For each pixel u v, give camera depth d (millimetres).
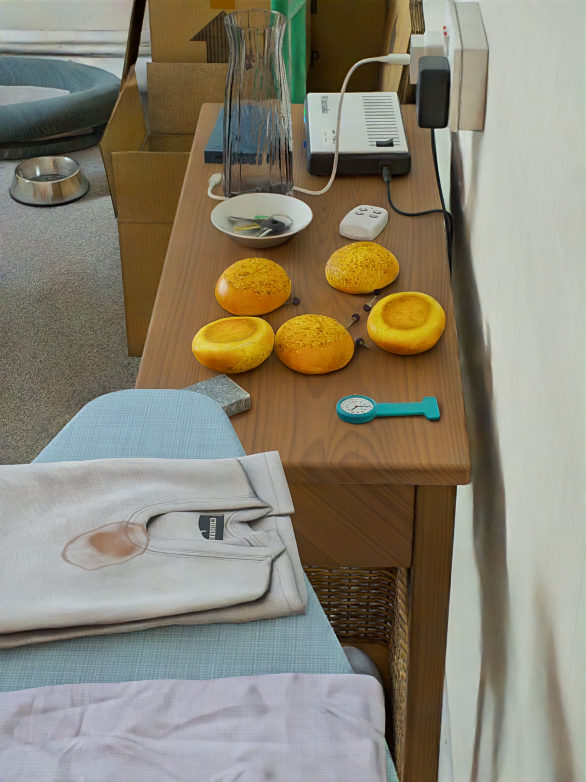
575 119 854
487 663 1323
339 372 1339
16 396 2701
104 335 2884
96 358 2811
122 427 1055
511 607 1142
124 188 2604
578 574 819
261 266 1431
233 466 986
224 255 1535
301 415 1280
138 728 798
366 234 1556
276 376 1334
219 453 1027
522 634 1070
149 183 2594
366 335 1394
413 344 1333
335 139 1703
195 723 801
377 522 1285
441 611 1327
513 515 1137
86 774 773
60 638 858
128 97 2836
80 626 864
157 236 2668
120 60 3917
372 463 1219
